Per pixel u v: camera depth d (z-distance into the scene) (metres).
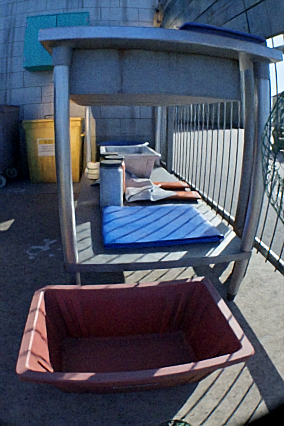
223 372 0.489
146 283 0.661
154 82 0.646
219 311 0.529
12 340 0.619
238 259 0.739
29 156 2.337
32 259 1.115
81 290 0.634
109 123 2.758
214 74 0.646
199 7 1.043
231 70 0.644
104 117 2.736
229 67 0.641
